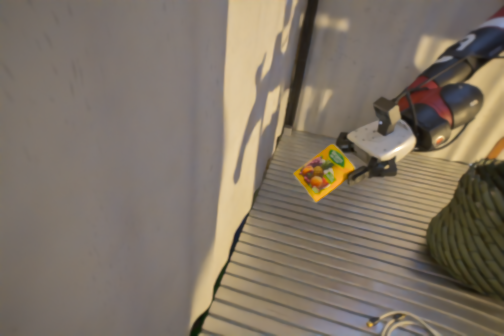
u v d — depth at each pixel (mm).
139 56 234
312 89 1380
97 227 217
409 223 959
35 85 148
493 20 807
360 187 1106
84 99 179
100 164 207
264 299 687
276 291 699
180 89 299
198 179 431
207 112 392
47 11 147
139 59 235
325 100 1378
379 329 649
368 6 1163
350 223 929
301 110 1431
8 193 151
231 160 585
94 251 220
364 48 1235
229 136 543
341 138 668
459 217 752
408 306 704
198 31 318
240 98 532
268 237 842
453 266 760
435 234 811
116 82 213
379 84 1289
